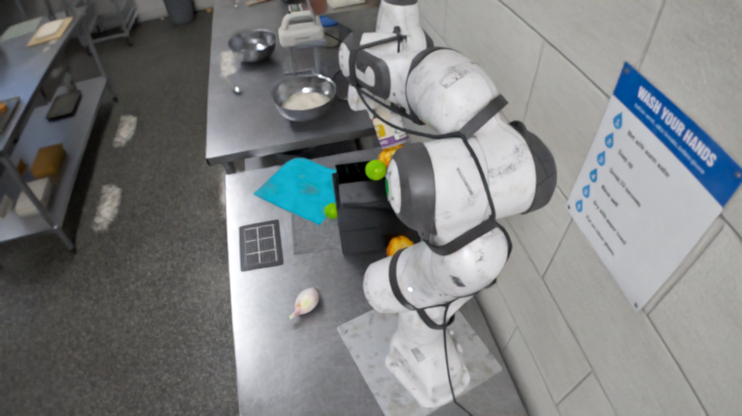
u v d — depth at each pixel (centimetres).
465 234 52.6
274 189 147.5
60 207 230.2
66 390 182.8
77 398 180.6
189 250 240.7
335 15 144.3
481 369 103.5
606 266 62.9
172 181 278.9
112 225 253.4
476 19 88.2
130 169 287.9
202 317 212.3
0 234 216.2
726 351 42.2
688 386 48.7
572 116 64.6
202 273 230.3
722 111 38.5
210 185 275.8
